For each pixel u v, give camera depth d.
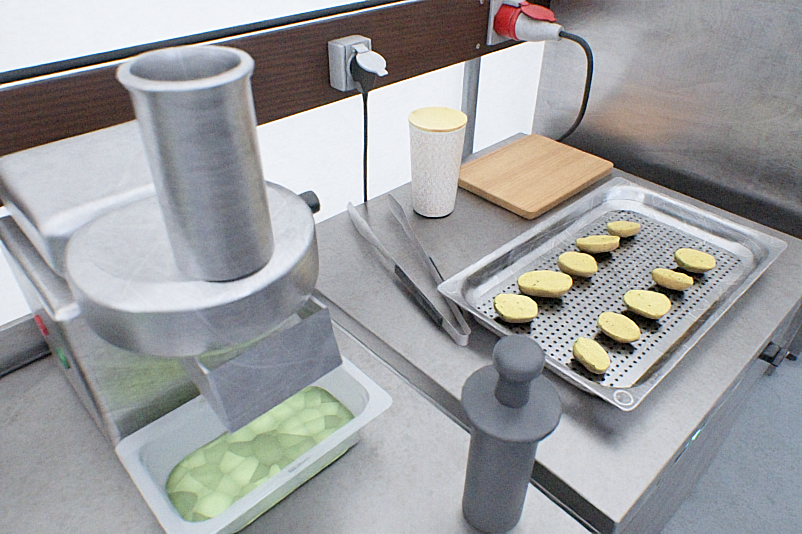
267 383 0.513
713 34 1.083
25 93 0.709
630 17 1.181
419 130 1.006
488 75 1.411
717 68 1.101
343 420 0.714
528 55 1.491
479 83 1.400
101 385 0.596
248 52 0.887
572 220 1.080
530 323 0.876
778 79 1.036
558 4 1.284
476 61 1.289
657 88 1.200
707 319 0.831
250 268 0.476
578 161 1.267
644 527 0.943
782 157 1.082
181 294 0.462
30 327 0.794
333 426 0.708
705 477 1.686
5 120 0.707
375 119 1.226
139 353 0.487
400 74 1.125
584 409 0.748
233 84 0.392
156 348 0.479
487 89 1.432
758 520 1.581
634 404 0.704
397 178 1.354
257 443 0.683
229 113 0.403
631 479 0.667
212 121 0.397
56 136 0.755
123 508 0.633
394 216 1.117
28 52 0.752
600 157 1.363
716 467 1.713
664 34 1.146
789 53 1.008
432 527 0.619
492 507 0.583
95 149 0.637
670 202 1.100
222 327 0.479
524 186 1.175
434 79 1.289
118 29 0.813
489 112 1.480
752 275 0.913
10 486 0.652
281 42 0.918
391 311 0.896
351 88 1.009
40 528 0.614
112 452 0.689
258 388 0.508
